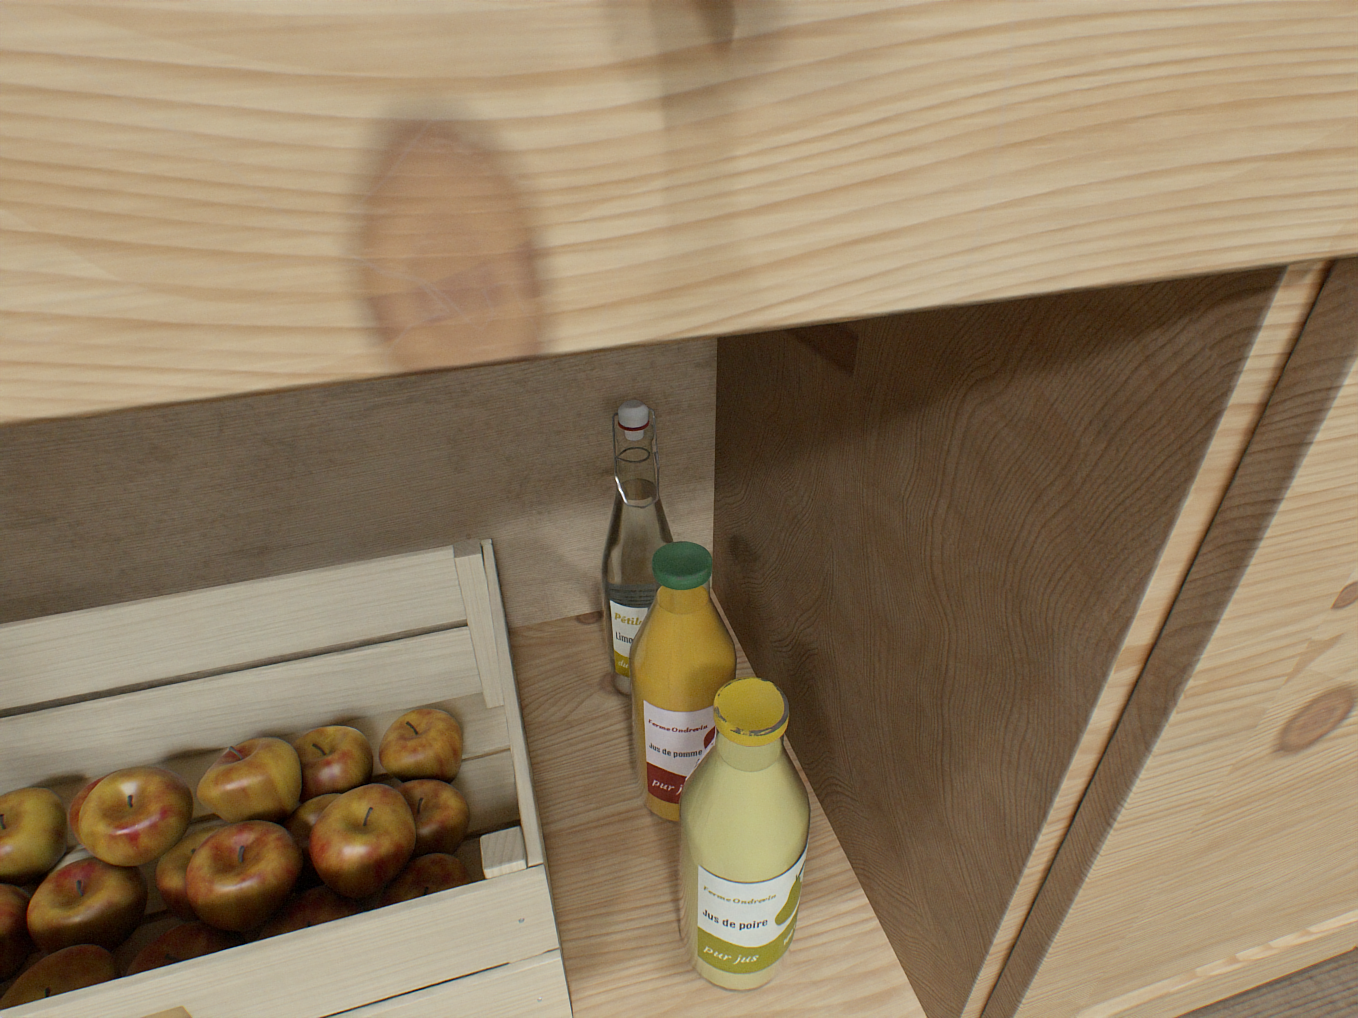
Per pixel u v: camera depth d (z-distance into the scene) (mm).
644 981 580
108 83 115
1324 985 684
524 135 135
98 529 692
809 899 629
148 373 139
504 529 811
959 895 482
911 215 163
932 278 173
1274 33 164
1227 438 265
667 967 588
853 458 521
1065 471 333
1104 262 184
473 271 145
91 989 400
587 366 737
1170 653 310
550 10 126
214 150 123
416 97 127
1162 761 336
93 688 671
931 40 145
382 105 126
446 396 715
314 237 134
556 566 856
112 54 114
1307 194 189
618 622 740
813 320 171
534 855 457
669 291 157
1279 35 164
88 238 125
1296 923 551
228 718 729
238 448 687
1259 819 423
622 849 666
